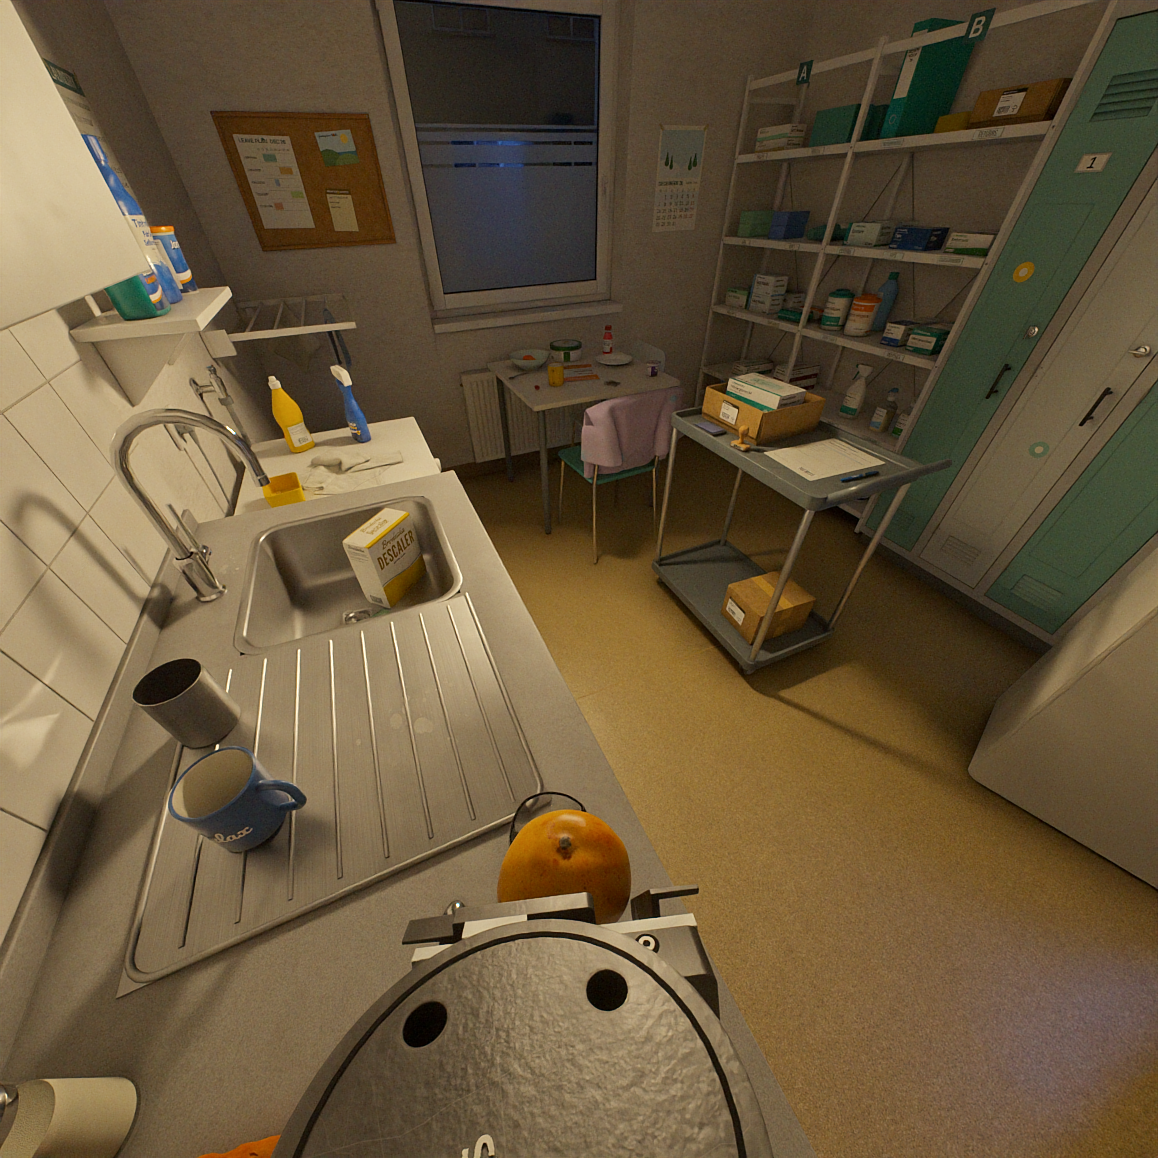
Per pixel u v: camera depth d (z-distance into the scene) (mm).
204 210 1914
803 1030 1037
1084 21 1581
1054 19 1639
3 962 408
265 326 2220
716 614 1906
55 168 271
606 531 2585
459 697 657
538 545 2498
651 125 2348
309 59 1785
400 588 1055
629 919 453
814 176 2563
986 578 1901
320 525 1049
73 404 742
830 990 1087
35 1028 404
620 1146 52
